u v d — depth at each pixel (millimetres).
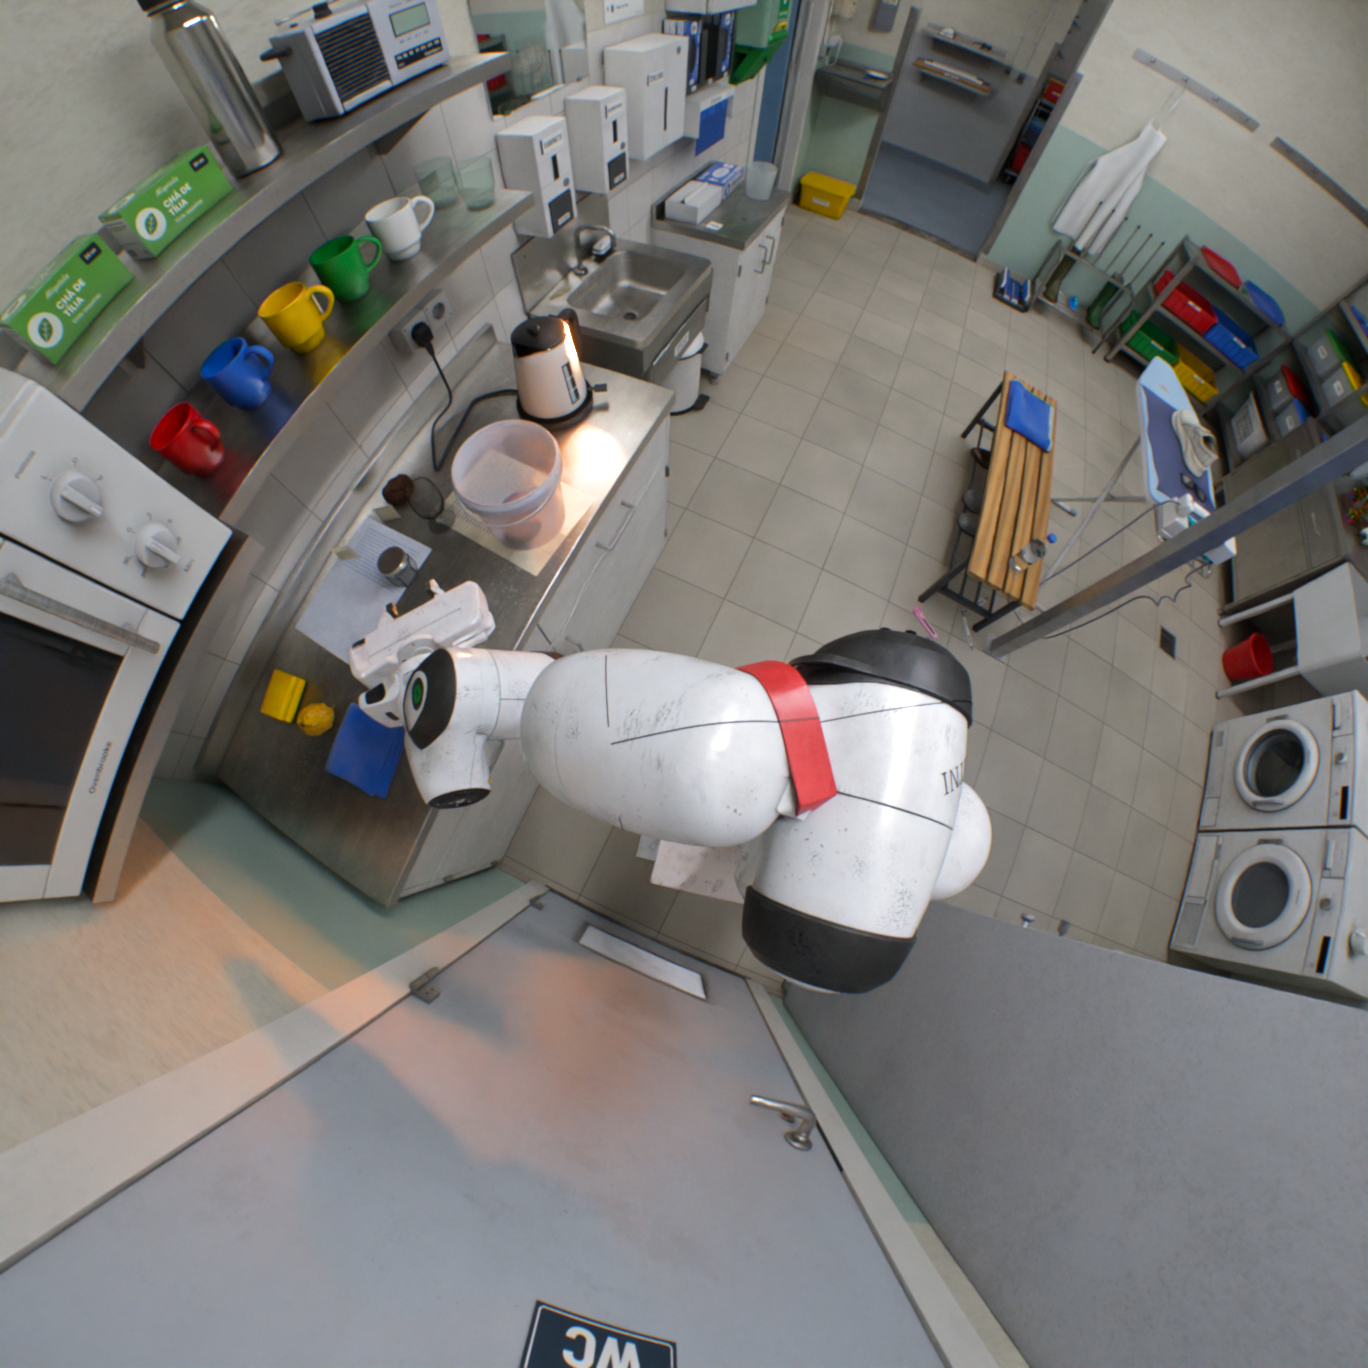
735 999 1367
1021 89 1998
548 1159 441
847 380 2246
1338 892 921
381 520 1011
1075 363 2438
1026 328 2481
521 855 1716
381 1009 566
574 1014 864
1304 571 1437
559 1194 389
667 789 233
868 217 2698
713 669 260
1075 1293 237
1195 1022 330
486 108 633
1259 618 1832
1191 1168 234
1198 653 1988
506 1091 539
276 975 499
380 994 599
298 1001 481
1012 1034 594
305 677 927
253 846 773
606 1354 206
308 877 809
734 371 2229
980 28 1715
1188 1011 346
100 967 295
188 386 510
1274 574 1636
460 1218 302
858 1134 738
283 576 901
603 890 1698
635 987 1149
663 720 239
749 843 584
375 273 618
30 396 171
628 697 256
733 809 231
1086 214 1867
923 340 2362
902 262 2561
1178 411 1180
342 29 270
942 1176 523
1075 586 2031
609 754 252
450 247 631
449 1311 201
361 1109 377
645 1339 229
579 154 910
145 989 320
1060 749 1850
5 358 247
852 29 1490
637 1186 447
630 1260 323
